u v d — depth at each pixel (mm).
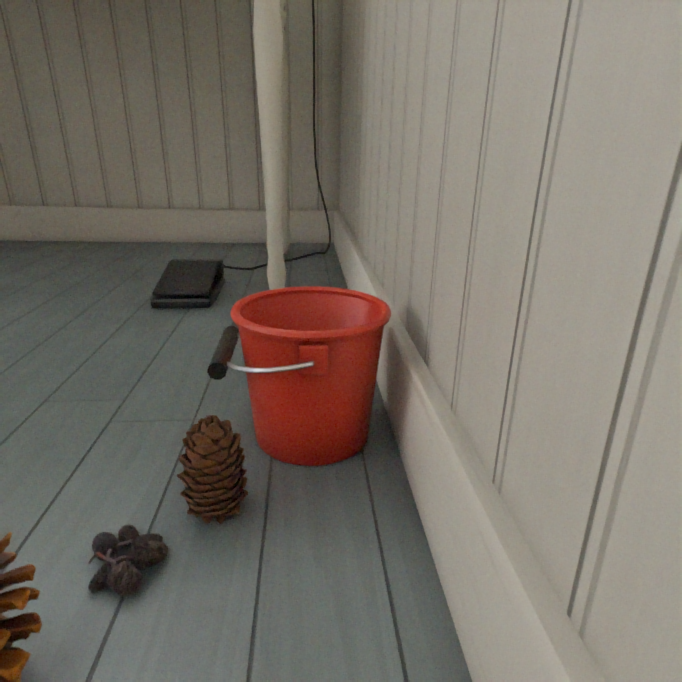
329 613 304
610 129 169
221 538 359
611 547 171
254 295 472
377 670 272
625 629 165
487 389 282
